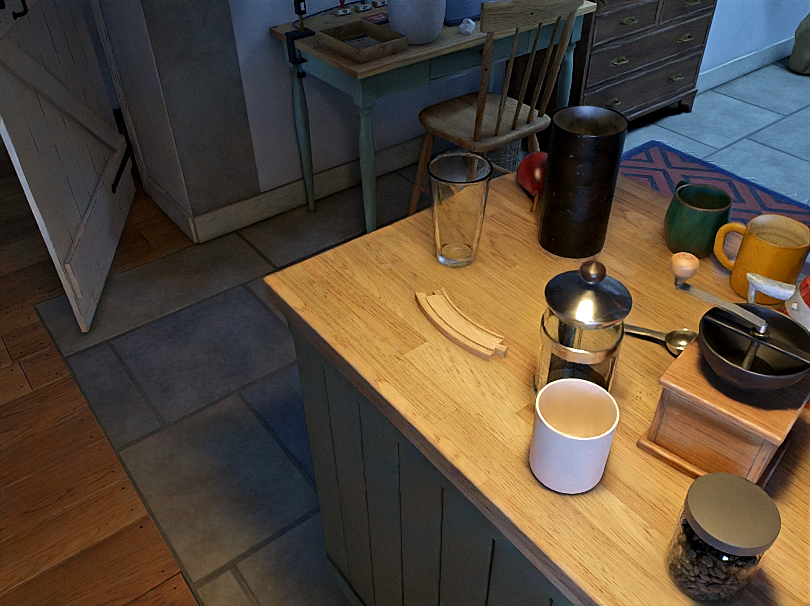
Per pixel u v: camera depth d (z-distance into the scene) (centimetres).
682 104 359.6
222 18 232.1
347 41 226.7
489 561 81.7
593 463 66.9
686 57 333.3
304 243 268.5
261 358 218.2
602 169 92.1
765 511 57.1
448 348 87.2
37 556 165.3
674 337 87.0
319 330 90.2
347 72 213.0
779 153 323.8
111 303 240.5
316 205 290.7
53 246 206.0
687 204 96.7
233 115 252.3
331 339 88.7
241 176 267.1
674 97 344.6
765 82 391.4
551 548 65.4
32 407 202.8
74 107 228.9
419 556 100.0
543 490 70.5
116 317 234.6
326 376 101.1
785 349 63.7
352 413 98.5
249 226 278.4
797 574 63.1
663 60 322.4
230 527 171.1
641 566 63.9
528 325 90.5
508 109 256.2
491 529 76.5
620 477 71.6
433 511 89.1
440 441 75.6
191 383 209.9
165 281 250.2
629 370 83.8
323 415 109.4
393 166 312.2
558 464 67.3
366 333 89.6
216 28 232.5
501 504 69.3
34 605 155.9
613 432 65.7
